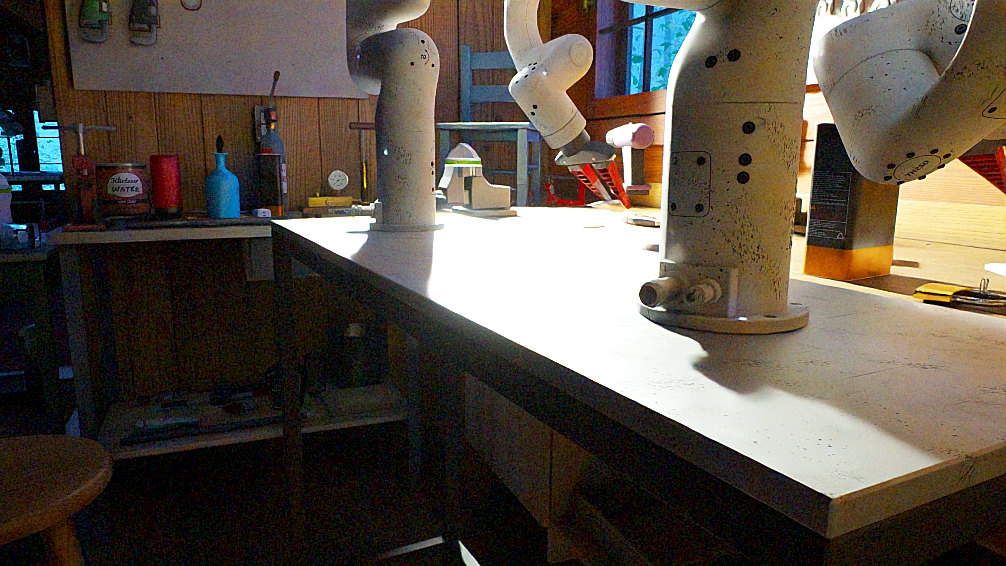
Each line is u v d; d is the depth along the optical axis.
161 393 2.234
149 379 2.282
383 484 2.216
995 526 0.303
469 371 0.519
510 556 1.821
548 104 1.125
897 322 0.502
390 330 2.561
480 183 1.723
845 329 0.481
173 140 2.184
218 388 2.204
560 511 1.515
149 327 2.254
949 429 0.306
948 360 0.409
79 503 0.890
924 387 0.361
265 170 2.015
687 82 0.473
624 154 1.648
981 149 0.624
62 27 2.024
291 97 2.291
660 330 0.477
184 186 2.219
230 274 2.318
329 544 1.875
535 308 0.545
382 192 1.094
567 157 1.223
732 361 0.406
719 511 0.295
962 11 0.479
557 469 1.493
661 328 0.483
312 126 2.331
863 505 0.251
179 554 1.827
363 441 2.547
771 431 0.303
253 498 2.125
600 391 0.365
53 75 2.036
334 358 2.330
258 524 1.976
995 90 0.435
